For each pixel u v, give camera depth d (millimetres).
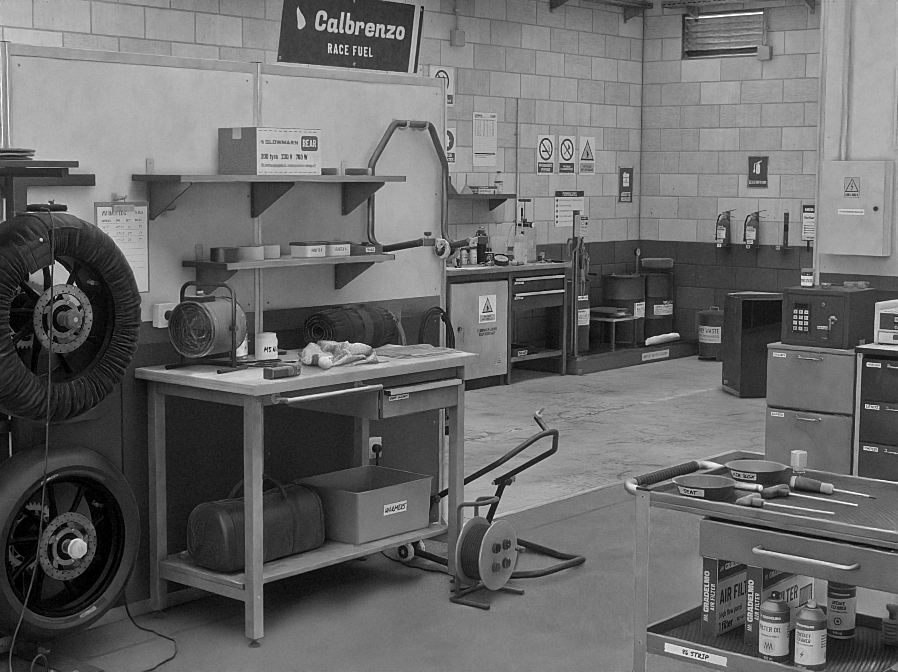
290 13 10012
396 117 6183
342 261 5652
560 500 7252
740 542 3190
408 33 10921
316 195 5861
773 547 3139
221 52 9589
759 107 12622
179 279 5364
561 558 6144
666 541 6456
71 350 4675
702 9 12909
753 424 9507
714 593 3441
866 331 7770
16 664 4792
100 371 4745
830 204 7986
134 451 5266
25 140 4833
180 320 5198
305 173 5468
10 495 4547
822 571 3070
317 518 5410
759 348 10577
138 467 5285
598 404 10293
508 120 11919
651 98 13309
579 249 11791
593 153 12849
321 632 5146
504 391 10880
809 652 3189
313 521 5391
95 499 4884
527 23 12018
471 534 5506
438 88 6372
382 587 5710
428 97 6327
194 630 5159
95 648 4958
